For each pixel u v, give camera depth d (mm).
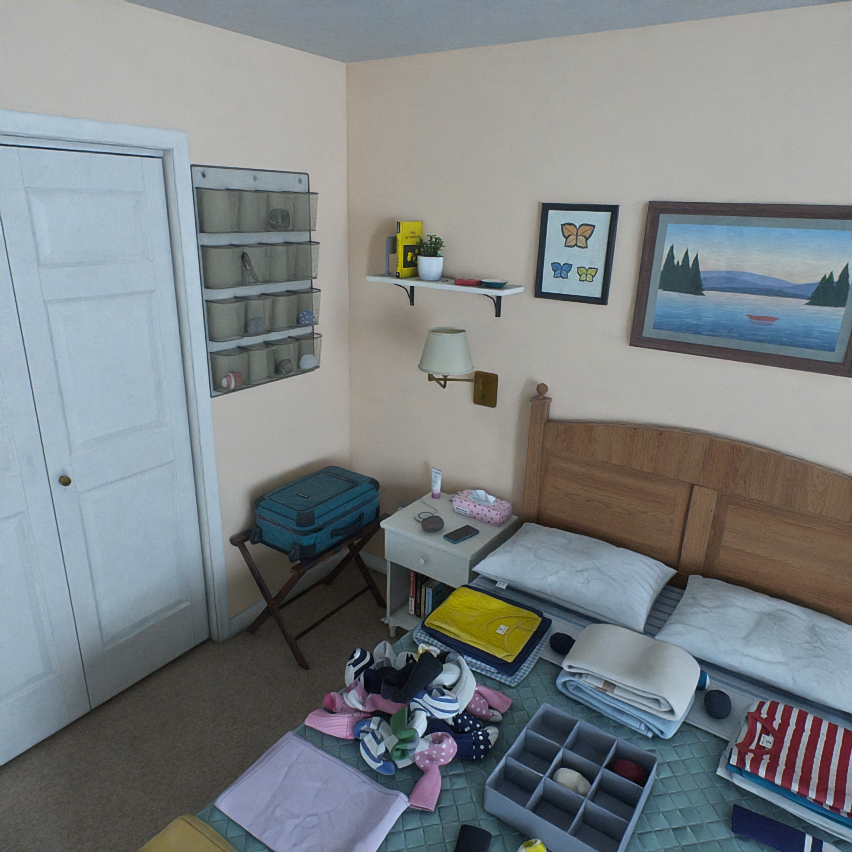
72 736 2330
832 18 1783
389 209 2800
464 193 2572
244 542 2741
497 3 1864
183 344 2416
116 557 2383
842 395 2001
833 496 2022
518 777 1501
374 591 3123
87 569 2295
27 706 2218
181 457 2526
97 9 1890
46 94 1827
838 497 2014
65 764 2215
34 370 2003
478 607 2085
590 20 2005
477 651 1888
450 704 1579
